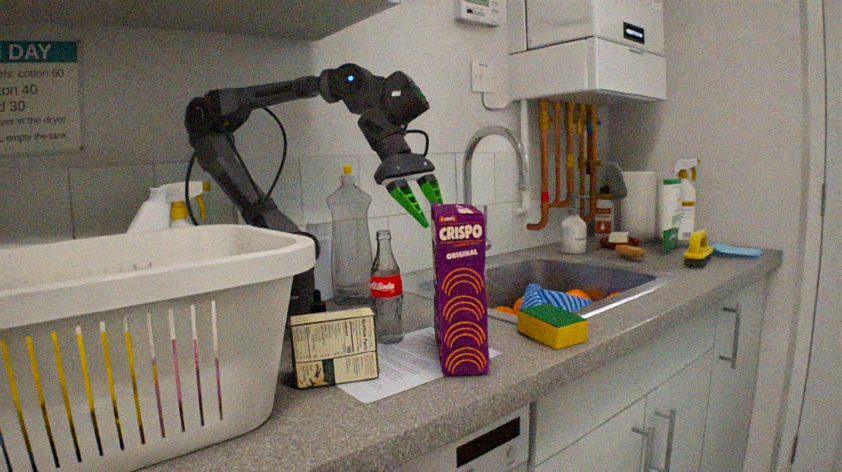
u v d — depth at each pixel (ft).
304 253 1.660
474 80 4.514
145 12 2.514
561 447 2.583
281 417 1.828
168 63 2.940
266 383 1.732
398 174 2.428
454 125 4.449
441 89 4.322
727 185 4.972
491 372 2.194
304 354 2.039
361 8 2.794
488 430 2.229
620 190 5.971
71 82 2.590
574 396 2.609
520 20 4.616
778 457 5.003
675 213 4.594
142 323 1.369
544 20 4.406
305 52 3.513
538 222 5.243
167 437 1.496
